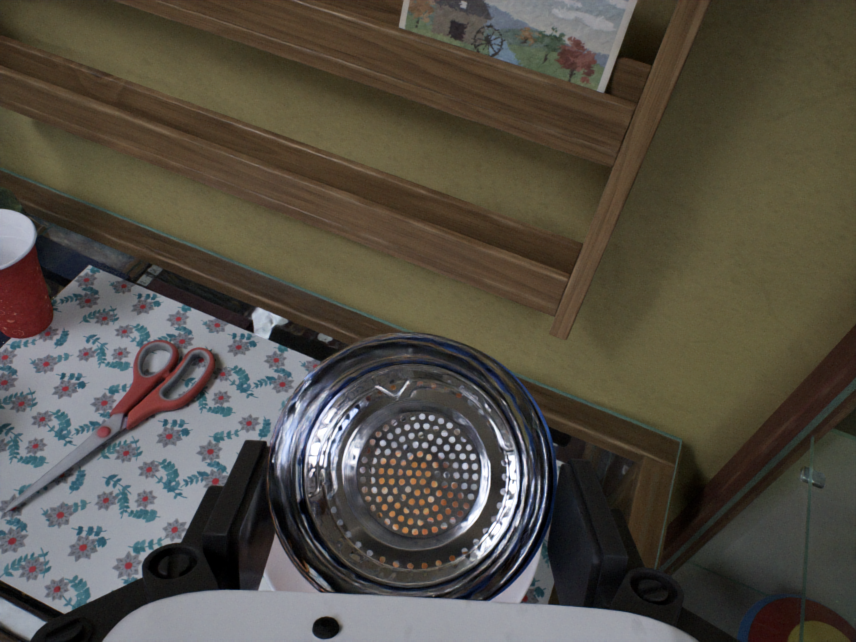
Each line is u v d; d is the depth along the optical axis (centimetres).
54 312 68.7
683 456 71.7
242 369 66.9
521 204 56.9
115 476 58.7
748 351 58.5
